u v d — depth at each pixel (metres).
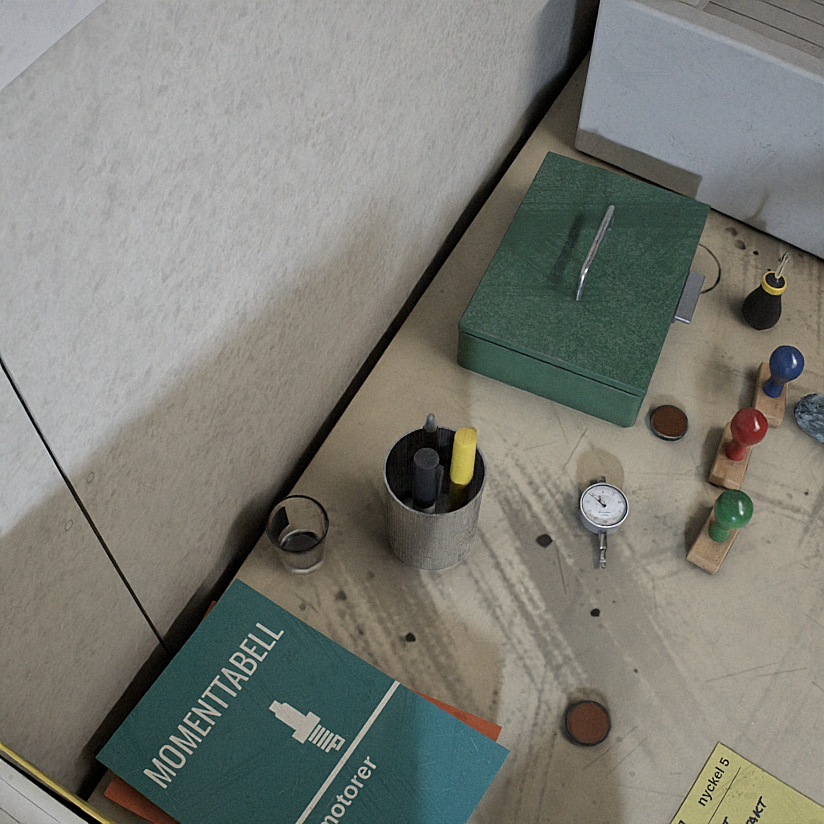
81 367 0.500
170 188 0.507
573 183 0.945
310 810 0.649
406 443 0.757
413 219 0.884
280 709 0.688
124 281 0.504
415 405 0.879
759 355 0.914
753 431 0.787
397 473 0.783
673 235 0.910
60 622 0.585
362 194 0.752
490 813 0.689
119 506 0.599
